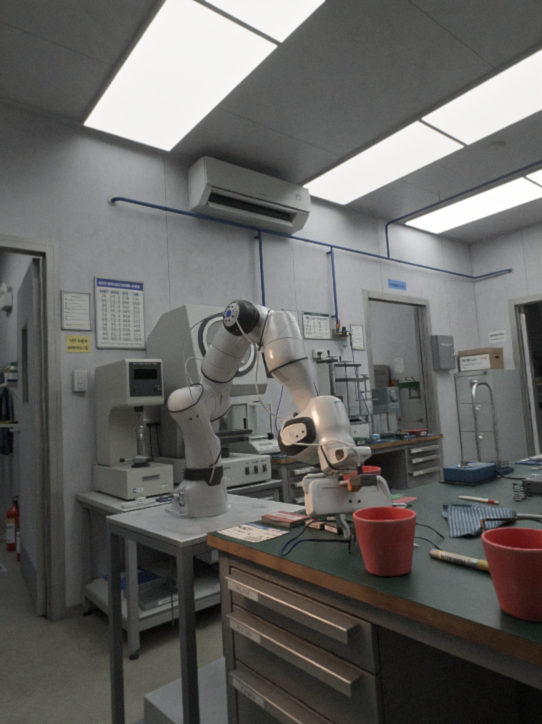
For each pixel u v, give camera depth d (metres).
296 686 0.945
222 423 3.405
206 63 2.488
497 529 0.716
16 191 2.730
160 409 3.131
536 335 6.785
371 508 0.903
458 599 0.710
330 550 0.978
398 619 0.758
